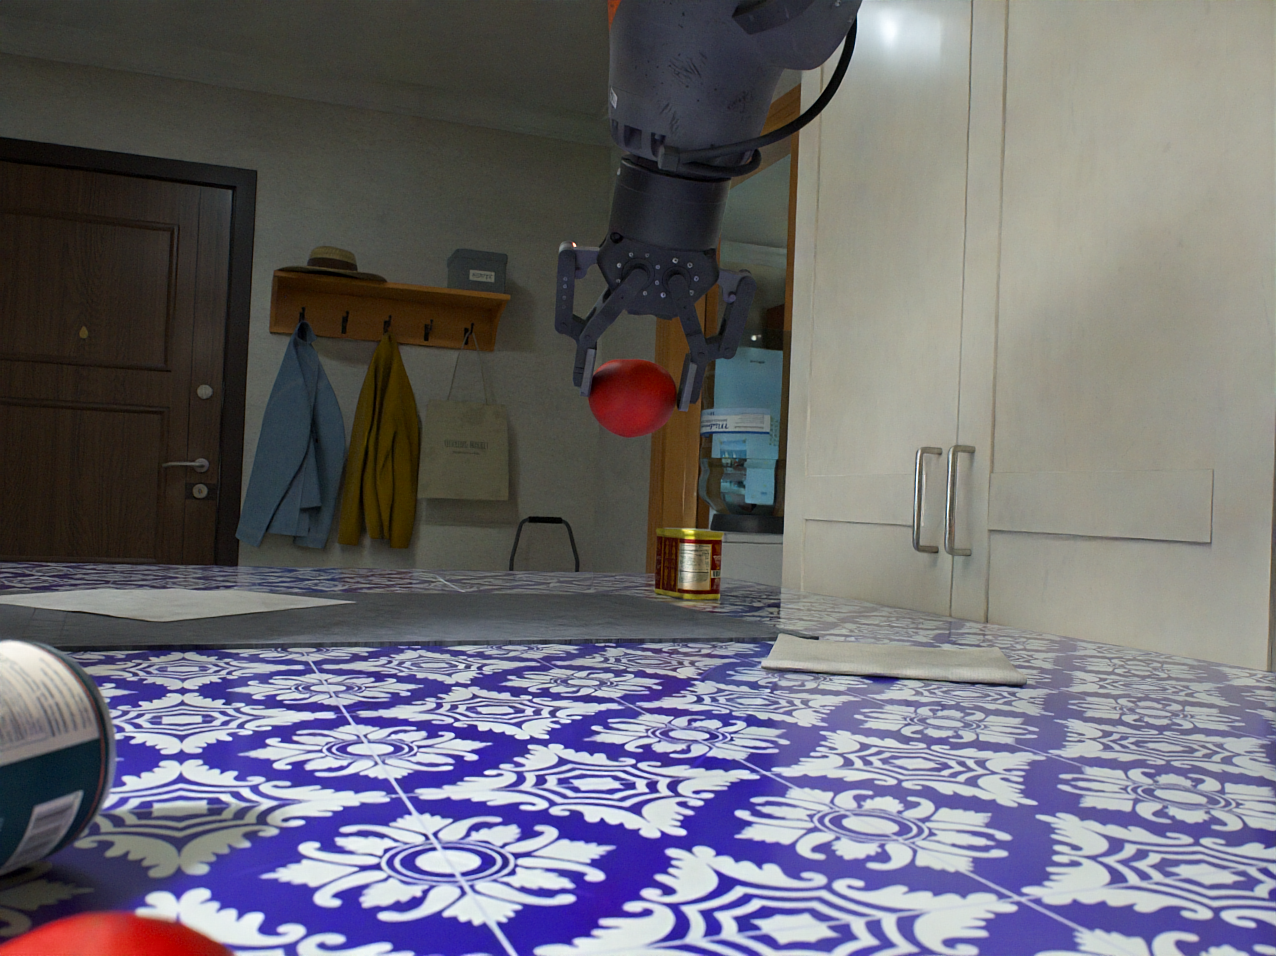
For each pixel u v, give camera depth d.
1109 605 1.145
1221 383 1.018
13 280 3.633
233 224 3.872
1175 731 0.609
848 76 1.697
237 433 3.863
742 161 0.694
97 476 3.723
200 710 0.555
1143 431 1.112
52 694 0.305
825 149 1.756
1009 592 1.294
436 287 3.874
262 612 0.966
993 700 0.690
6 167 3.624
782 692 0.688
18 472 3.639
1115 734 0.594
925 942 0.294
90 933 0.151
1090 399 1.184
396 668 0.717
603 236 4.352
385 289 3.859
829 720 0.602
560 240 4.291
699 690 0.682
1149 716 0.654
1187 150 1.074
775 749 0.524
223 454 3.847
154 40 3.699
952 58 1.435
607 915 0.304
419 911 0.301
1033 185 1.285
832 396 1.701
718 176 0.680
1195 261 1.060
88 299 3.712
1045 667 0.854
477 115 4.150
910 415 1.502
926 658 0.847
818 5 0.601
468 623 0.952
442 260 4.131
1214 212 1.041
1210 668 0.887
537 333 4.259
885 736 0.565
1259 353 0.981
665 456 3.665
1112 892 0.339
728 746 0.526
